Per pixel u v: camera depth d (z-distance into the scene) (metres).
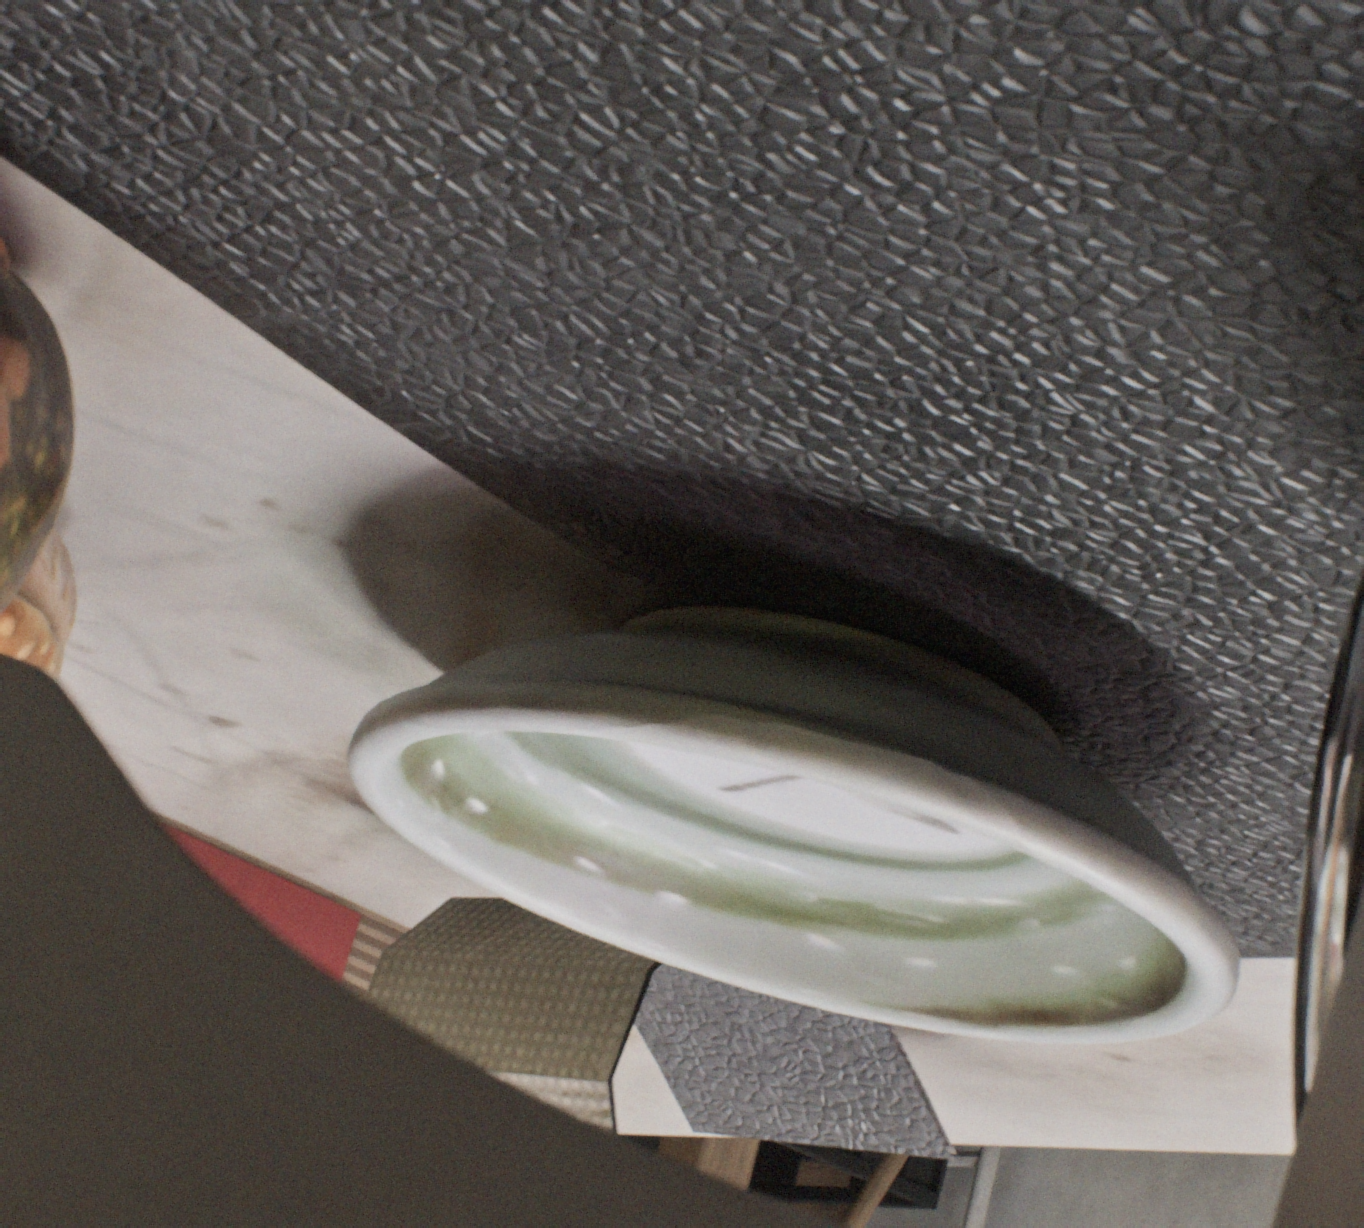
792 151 0.208
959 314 0.225
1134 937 0.314
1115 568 0.262
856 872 0.338
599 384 0.253
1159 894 0.272
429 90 0.213
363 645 0.338
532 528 0.291
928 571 0.273
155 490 0.308
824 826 0.329
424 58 0.209
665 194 0.219
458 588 0.312
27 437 0.239
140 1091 0.064
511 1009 0.382
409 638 0.332
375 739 0.291
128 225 0.247
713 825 0.337
